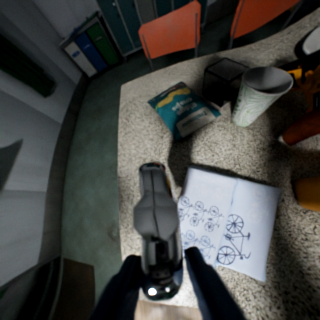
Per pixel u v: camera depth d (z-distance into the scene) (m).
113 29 1.437
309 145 0.175
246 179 0.199
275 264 0.141
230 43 0.527
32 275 0.857
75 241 1.071
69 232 1.133
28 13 1.266
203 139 0.251
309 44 0.227
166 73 0.370
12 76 0.924
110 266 0.879
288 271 0.135
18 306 0.800
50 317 0.881
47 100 1.302
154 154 0.276
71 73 1.773
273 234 0.155
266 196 0.169
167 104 0.264
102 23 1.487
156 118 0.312
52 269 0.982
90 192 1.211
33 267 0.839
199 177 0.212
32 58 1.158
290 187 0.167
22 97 1.009
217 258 0.165
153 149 0.282
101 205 1.112
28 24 1.224
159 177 0.070
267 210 0.161
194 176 0.215
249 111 0.180
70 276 0.945
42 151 1.184
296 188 0.153
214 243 0.168
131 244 0.223
